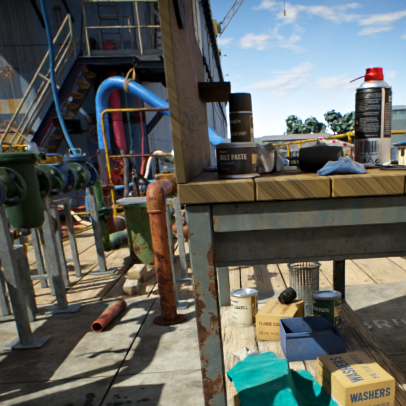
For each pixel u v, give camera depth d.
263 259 1.067
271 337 1.760
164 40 0.837
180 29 1.013
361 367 1.297
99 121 10.782
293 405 1.156
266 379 1.244
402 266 3.790
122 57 10.923
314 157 1.133
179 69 0.934
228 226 0.964
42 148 5.382
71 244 3.774
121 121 12.467
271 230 1.046
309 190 0.943
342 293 2.225
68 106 12.050
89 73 11.626
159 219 2.543
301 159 1.141
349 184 0.946
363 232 1.068
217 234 1.038
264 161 1.175
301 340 1.567
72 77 10.957
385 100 1.211
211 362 1.049
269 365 1.317
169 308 2.702
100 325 2.695
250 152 1.009
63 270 3.537
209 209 0.947
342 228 1.060
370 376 1.244
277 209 0.962
